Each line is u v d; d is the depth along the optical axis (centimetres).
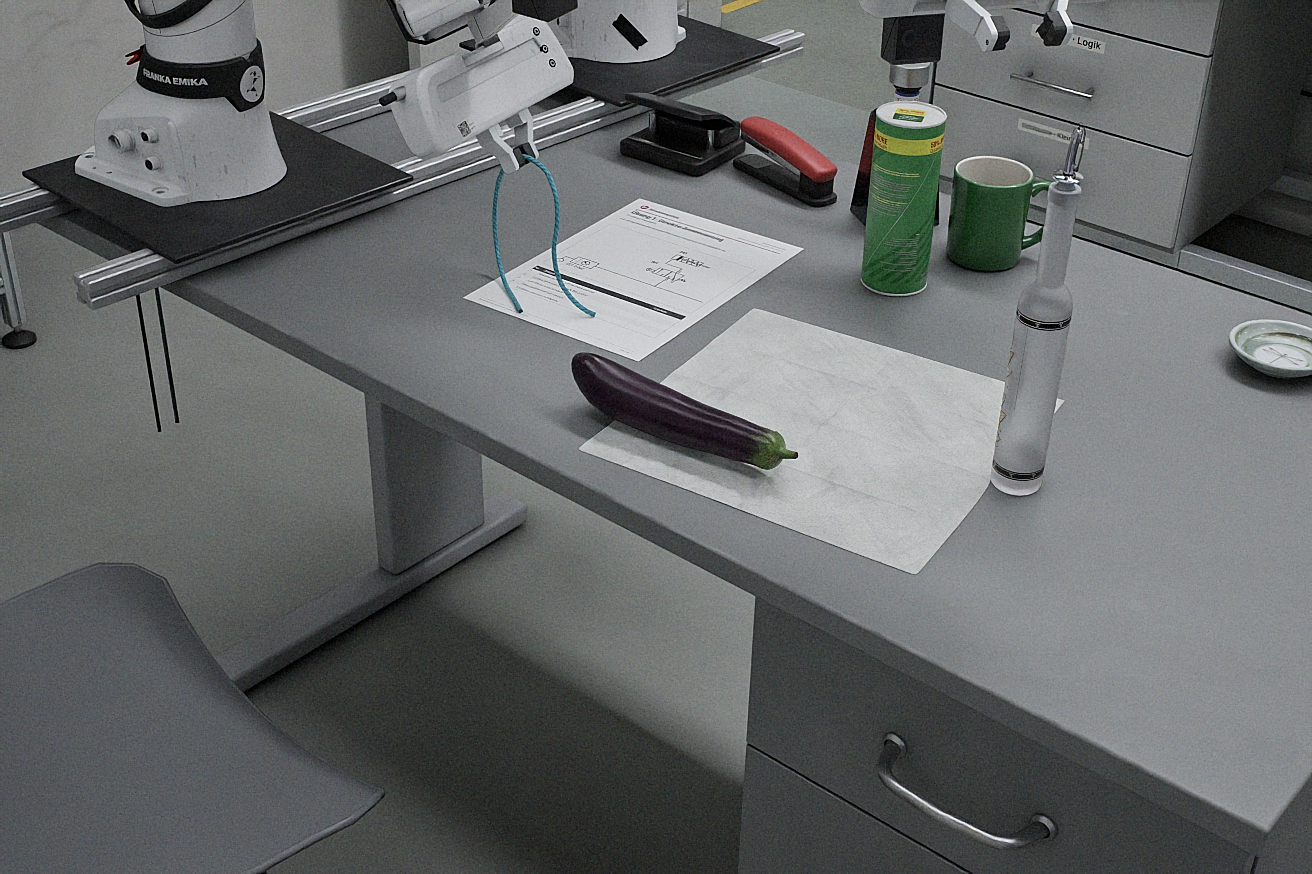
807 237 176.6
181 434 277.3
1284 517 134.1
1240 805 106.4
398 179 178.1
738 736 218.0
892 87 423.4
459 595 242.1
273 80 382.7
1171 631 121.3
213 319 311.4
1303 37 323.1
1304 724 113.1
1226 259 310.2
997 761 120.4
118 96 174.4
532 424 143.6
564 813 205.5
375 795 142.2
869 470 138.5
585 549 252.3
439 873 196.8
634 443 141.2
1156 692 115.6
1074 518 133.3
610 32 209.0
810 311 162.4
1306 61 329.4
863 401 147.9
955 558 128.4
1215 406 148.7
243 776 145.0
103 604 163.3
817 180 181.7
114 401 285.8
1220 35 290.1
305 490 264.1
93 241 174.2
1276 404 149.2
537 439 141.6
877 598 123.9
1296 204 351.8
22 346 300.4
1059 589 125.3
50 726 151.0
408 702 222.2
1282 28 312.4
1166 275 170.7
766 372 151.9
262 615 237.2
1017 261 171.4
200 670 158.2
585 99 200.9
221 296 162.4
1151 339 159.0
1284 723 113.1
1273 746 111.2
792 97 415.9
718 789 209.6
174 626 163.1
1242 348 155.5
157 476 266.6
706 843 201.8
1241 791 107.5
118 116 172.9
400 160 191.8
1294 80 328.1
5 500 260.0
